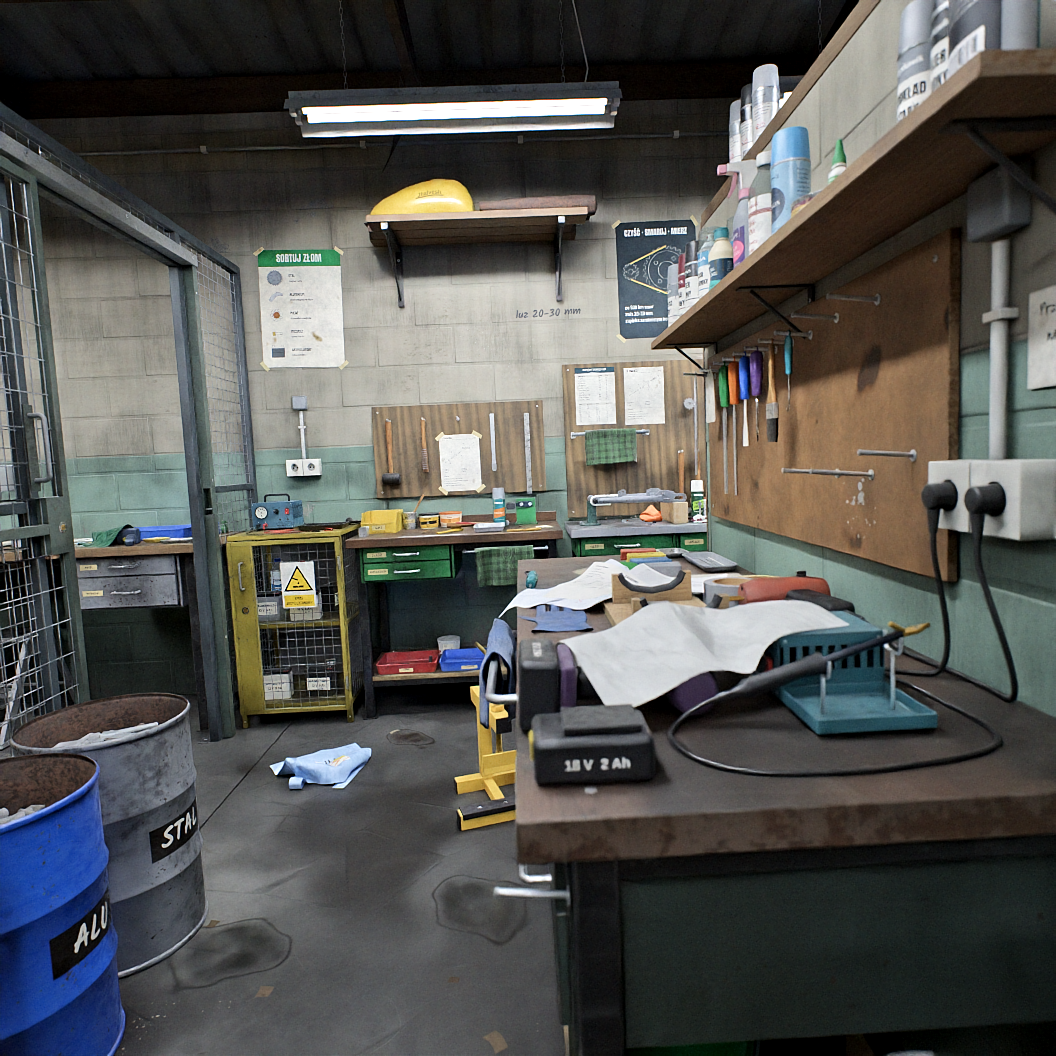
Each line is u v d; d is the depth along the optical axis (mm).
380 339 3682
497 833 2258
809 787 640
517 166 3624
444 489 3742
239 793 2619
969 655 928
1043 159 762
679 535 3468
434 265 3657
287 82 3583
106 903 1472
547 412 3741
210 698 3116
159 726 1722
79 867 1380
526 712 791
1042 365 771
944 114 672
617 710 707
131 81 3561
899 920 684
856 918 683
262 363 3673
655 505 3783
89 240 3597
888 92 1061
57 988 1333
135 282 3623
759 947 683
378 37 3402
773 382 1421
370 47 3488
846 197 884
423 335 3686
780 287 1343
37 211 2021
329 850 2201
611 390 3721
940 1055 1040
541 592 1588
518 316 3692
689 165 3647
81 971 1378
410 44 3235
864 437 1146
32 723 1803
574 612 1400
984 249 862
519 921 1822
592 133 3621
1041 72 605
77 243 3597
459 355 3701
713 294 1424
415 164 3609
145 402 3677
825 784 644
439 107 2691
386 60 3556
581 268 3679
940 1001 693
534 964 1665
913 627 792
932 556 888
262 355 3672
